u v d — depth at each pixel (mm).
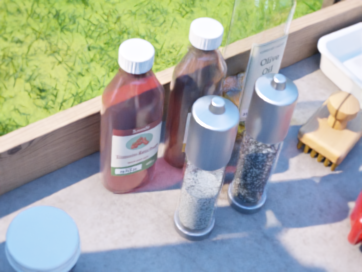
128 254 681
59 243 563
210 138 587
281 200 761
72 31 2931
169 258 684
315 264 701
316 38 946
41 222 577
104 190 739
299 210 754
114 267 668
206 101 600
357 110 781
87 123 731
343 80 905
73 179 744
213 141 589
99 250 680
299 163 808
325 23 934
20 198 714
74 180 743
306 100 897
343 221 750
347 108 776
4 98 2549
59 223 579
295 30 894
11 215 696
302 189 778
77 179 745
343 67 889
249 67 726
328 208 761
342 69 886
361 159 827
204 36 650
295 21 909
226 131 582
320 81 931
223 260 691
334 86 928
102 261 671
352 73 882
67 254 556
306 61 961
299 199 766
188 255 690
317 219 747
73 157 755
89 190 736
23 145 684
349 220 752
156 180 759
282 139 658
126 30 2996
